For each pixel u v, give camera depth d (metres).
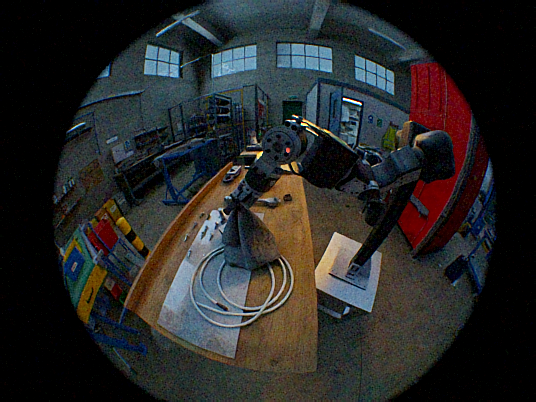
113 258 0.923
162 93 2.069
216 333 0.200
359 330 0.631
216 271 0.335
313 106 2.921
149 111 1.963
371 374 0.261
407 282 0.833
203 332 0.195
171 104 2.690
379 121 2.352
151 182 2.892
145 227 1.512
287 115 4.800
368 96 1.995
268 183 0.222
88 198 0.807
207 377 0.336
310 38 1.918
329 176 0.210
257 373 0.437
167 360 0.335
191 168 3.535
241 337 0.203
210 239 0.422
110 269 0.396
